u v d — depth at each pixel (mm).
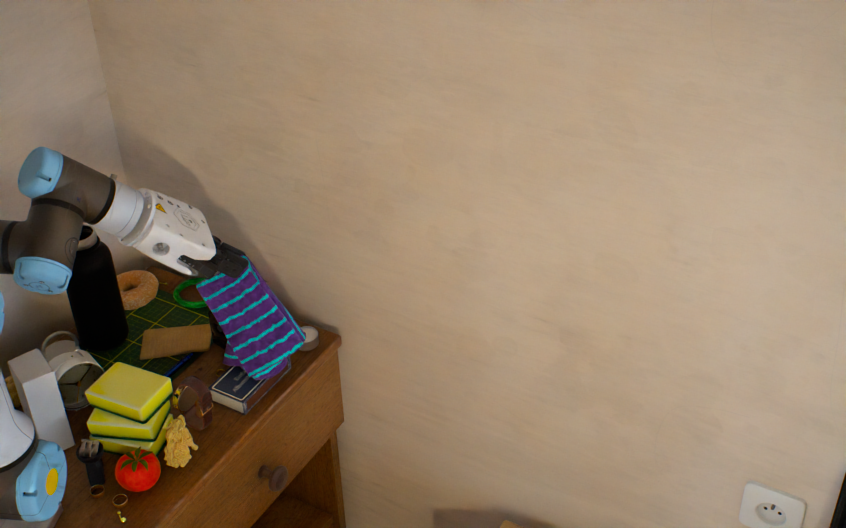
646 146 1319
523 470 1741
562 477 1703
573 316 1519
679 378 1482
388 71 1457
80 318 1682
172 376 1674
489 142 1435
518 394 1656
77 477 1524
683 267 1384
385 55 1446
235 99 1630
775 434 1450
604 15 1257
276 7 1497
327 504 1976
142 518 1464
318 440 1787
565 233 1450
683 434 1531
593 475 1666
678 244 1370
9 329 1731
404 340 1721
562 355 1568
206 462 1539
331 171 1608
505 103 1390
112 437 1533
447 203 1527
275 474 1631
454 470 1828
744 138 1250
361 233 1644
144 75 1703
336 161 1592
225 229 1800
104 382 1535
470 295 1598
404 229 1595
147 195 1441
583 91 1323
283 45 1526
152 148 1785
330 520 1982
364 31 1443
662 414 1531
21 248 1317
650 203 1359
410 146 1506
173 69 1663
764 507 1524
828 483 1448
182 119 1712
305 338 1644
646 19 1234
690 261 1374
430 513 1925
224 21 1559
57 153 1354
